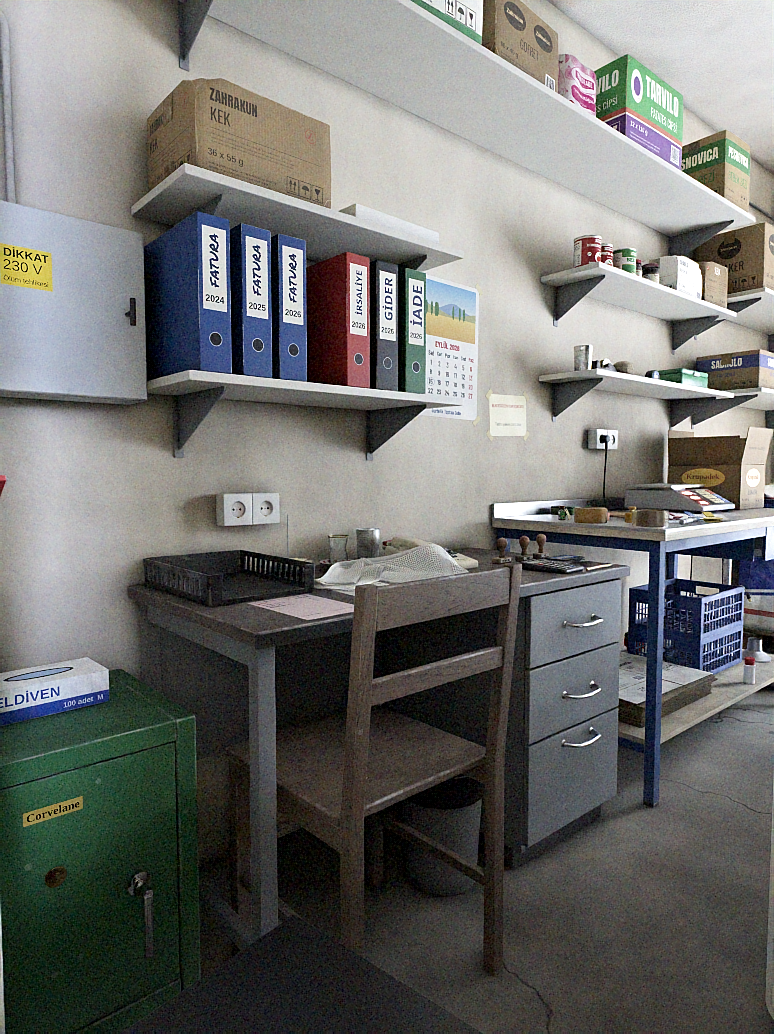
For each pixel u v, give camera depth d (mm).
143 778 1194
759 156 3681
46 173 1403
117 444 1526
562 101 1999
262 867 1170
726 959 1391
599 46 2694
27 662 1425
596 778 1849
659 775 2025
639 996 1293
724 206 2784
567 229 2615
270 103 1436
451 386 2231
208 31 1619
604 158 2355
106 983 1169
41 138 1394
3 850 1051
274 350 1481
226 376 1381
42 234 1304
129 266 1415
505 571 1255
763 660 2845
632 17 2553
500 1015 1248
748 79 2958
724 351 3598
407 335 1708
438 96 1965
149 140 1501
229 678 1703
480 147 2267
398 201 2040
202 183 1351
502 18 1823
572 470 2719
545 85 1977
